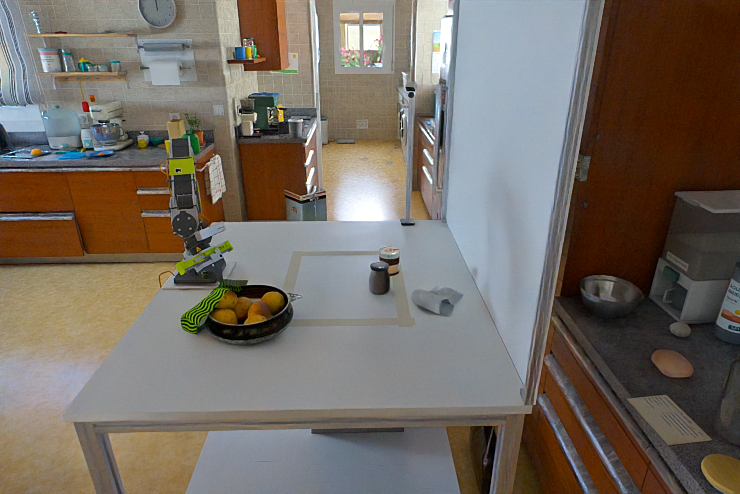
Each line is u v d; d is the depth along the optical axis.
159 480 1.999
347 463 1.784
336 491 1.675
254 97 4.382
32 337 2.959
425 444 1.865
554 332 1.703
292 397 1.123
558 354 1.672
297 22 4.967
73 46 3.789
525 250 1.133
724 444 1.049
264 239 2.000
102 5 3.679
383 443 1.871
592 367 1.396
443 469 1.757
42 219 3.652
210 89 3.944
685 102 1.399
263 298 1.429
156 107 3.990
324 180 6.157
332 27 7.821
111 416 1.084
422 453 1.825
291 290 1.597
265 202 4.480
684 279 1.460
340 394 1.132
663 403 1.165
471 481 1.987
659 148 1.452
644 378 1.252
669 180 1.493
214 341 1.331
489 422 1.127
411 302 1.521
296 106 5.303
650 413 1.135
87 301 3.360
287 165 4.344
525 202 1.129
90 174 3.588
